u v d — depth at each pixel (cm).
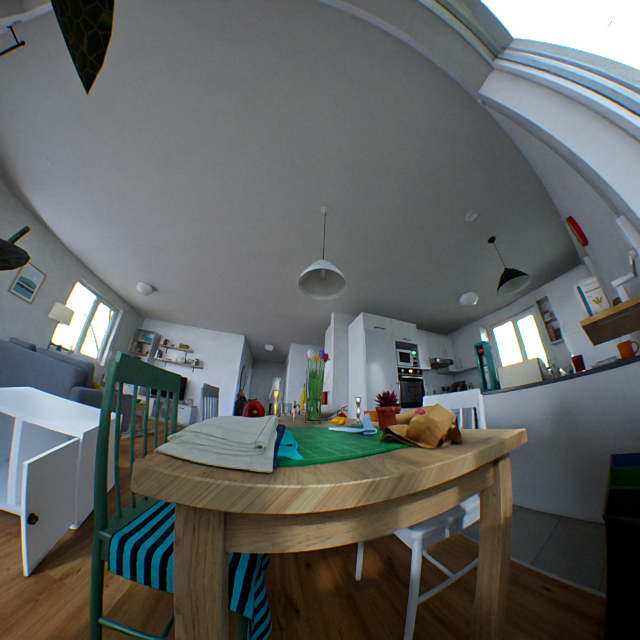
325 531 20.3
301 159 118.8
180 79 62.4
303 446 34.9
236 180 131.9
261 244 200.4
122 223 152.1
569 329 134.0
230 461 19.5
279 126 97.5
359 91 77.0
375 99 79.7
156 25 34.1
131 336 364.4
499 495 27.6
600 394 47.5
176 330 433.6
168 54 48.6
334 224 173.3
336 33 51.6
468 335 318.1
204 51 53.0
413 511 24.0
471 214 137.1
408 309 313.0
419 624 30.0
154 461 14.7
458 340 341.6
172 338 423.3
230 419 29.4
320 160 119.1
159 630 19.6
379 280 248.2
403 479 20.1
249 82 72.2
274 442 25.1
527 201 107.4
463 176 110.3
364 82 72.2
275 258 221.2
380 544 78.4
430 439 32.7
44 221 113.1
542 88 24.9
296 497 16.5
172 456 17.6
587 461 45.6
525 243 146.2
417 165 112.6
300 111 89.3
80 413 63.0
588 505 36.5
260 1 37.4
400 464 23.9
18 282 95.3
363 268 229.2
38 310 130.1
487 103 55.7
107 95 52.8
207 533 15.1
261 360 753.9
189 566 12.7
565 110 21.0
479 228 148.5
